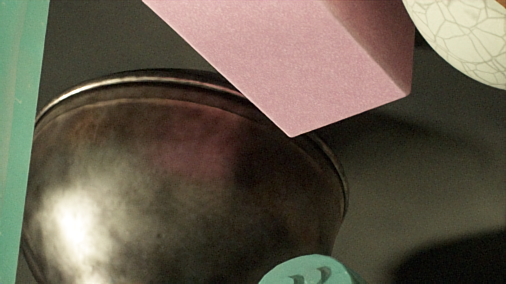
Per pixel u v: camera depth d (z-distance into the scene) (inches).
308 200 8.39
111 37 8.15
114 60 8.37
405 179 9.07
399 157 8.83
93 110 8.33
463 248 9.80
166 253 7.86
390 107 8.33
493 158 8.66
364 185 9.23
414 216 9.50
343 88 6.64
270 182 8.12
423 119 8.39
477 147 8.57
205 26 6.37
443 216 9.43
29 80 3.14
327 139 8.78
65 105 8.57
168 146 7.96
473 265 10.01
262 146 8.20
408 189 9.18
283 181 8.20
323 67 6.51
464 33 5.33
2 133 2.86
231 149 8.06
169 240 7.85
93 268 8.02
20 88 3.08
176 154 7.94
